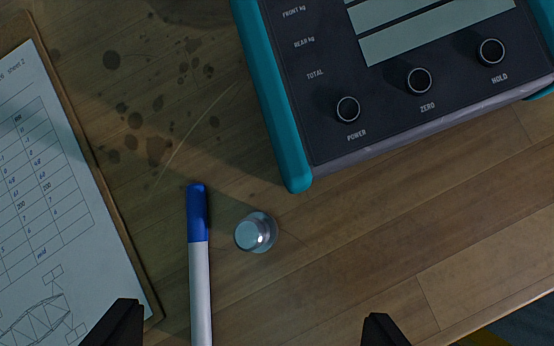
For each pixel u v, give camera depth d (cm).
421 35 21.0
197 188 23.8
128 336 7.4
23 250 25.7
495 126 24.0
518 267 22.6
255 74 21.6
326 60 21.4
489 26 20.7
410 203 23.8
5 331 25.0
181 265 24.9
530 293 22.3
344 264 23.7
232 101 26.2
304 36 21.8
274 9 22.3
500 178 23.4
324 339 23.2
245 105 26.0
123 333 7.0
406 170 24.2
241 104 26.1
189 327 24.2
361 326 23.1
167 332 24.3
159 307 24.3
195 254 23.1
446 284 22.9
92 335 6.6
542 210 22.9
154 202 25.7
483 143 23.9
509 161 23.5
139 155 26.4
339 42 21.5
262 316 23.8
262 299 24.0
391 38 21.1
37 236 25.7
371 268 23.5
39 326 24.8
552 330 101.7
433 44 20.9
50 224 25.7
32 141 26.8
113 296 24.5
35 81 27.5
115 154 26.6
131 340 7.6
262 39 21.8
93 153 26.8
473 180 23.6
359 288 23.4
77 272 25.0
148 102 26.9
